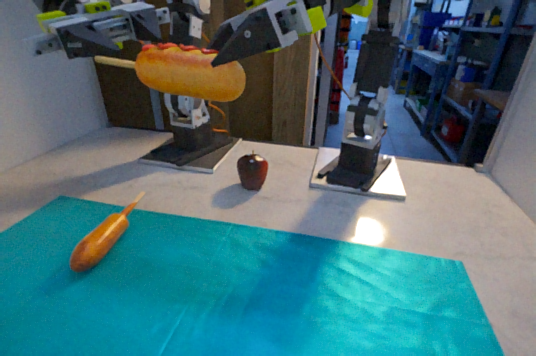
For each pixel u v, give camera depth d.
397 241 0.520
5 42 0.660
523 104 0.663
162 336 0.350
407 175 0.747
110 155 0.797
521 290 0.427
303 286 0.426
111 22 0.386
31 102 0.742
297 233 0.531
